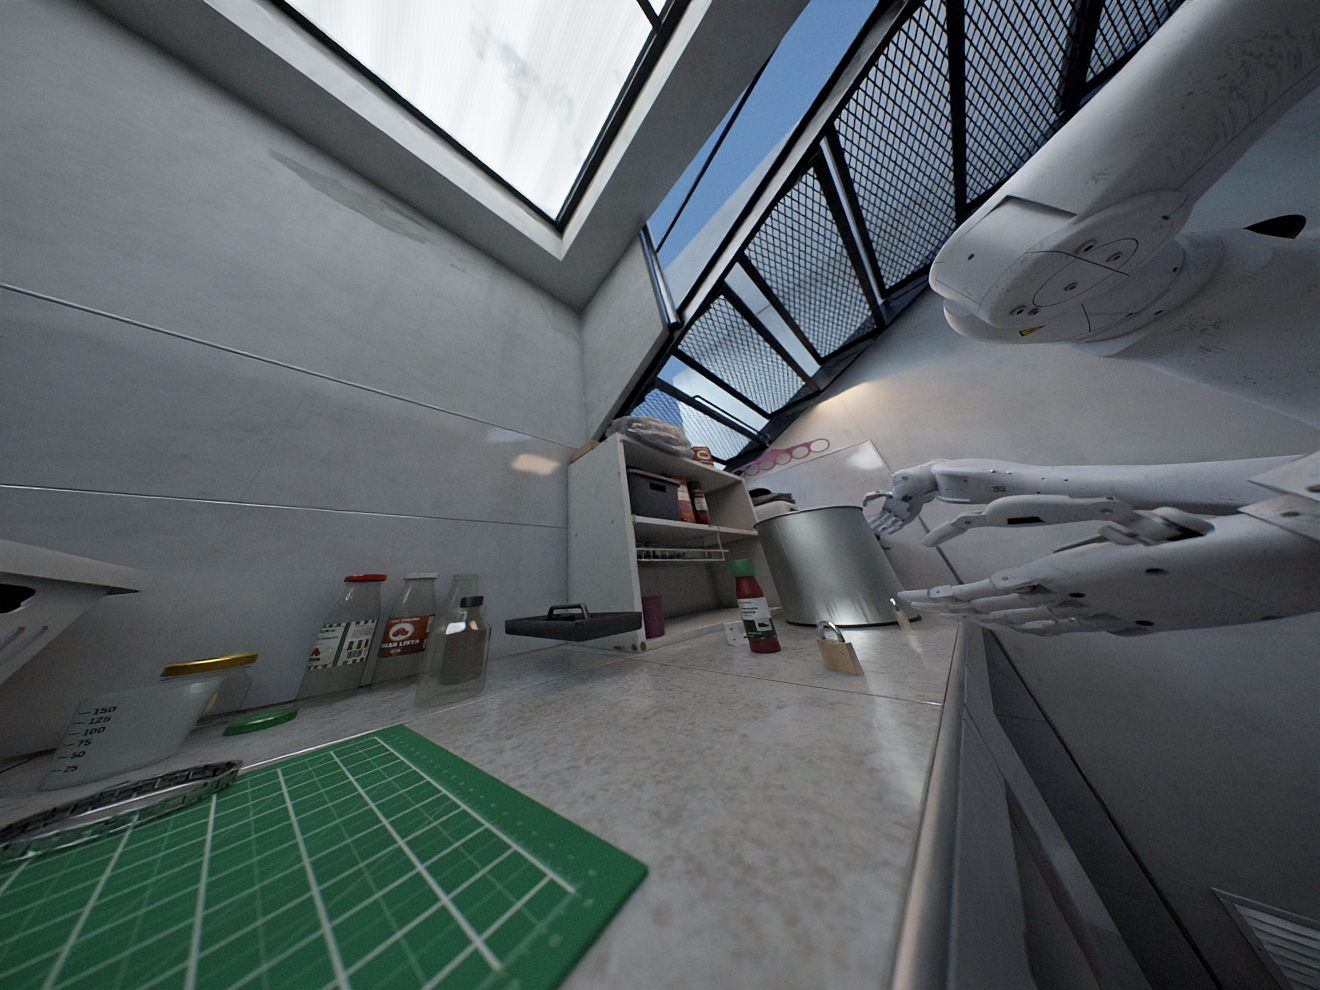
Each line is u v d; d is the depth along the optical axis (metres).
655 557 0.629
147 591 0.353
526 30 0.814
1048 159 0.199
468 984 0.078
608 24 0.814
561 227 1.230
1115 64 0.810
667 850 0.115
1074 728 0.651
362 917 0.098
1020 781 0.230
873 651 0.365
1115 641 0.640
